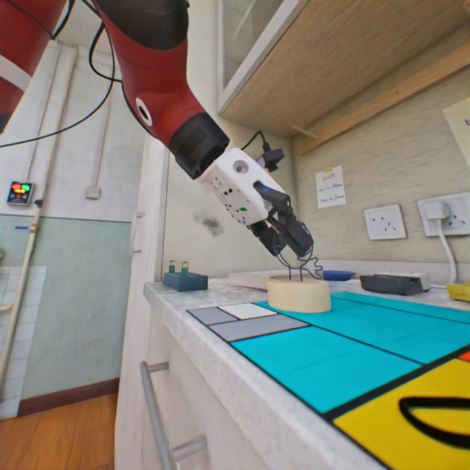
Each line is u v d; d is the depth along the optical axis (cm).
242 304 28.5
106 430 113.0
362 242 59.8
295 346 15.5
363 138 62.9
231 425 16.6
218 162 27.4
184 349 21.2
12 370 126.2
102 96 190.3
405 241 50.9
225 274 63.0
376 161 58.9
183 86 27.7
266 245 33.2
